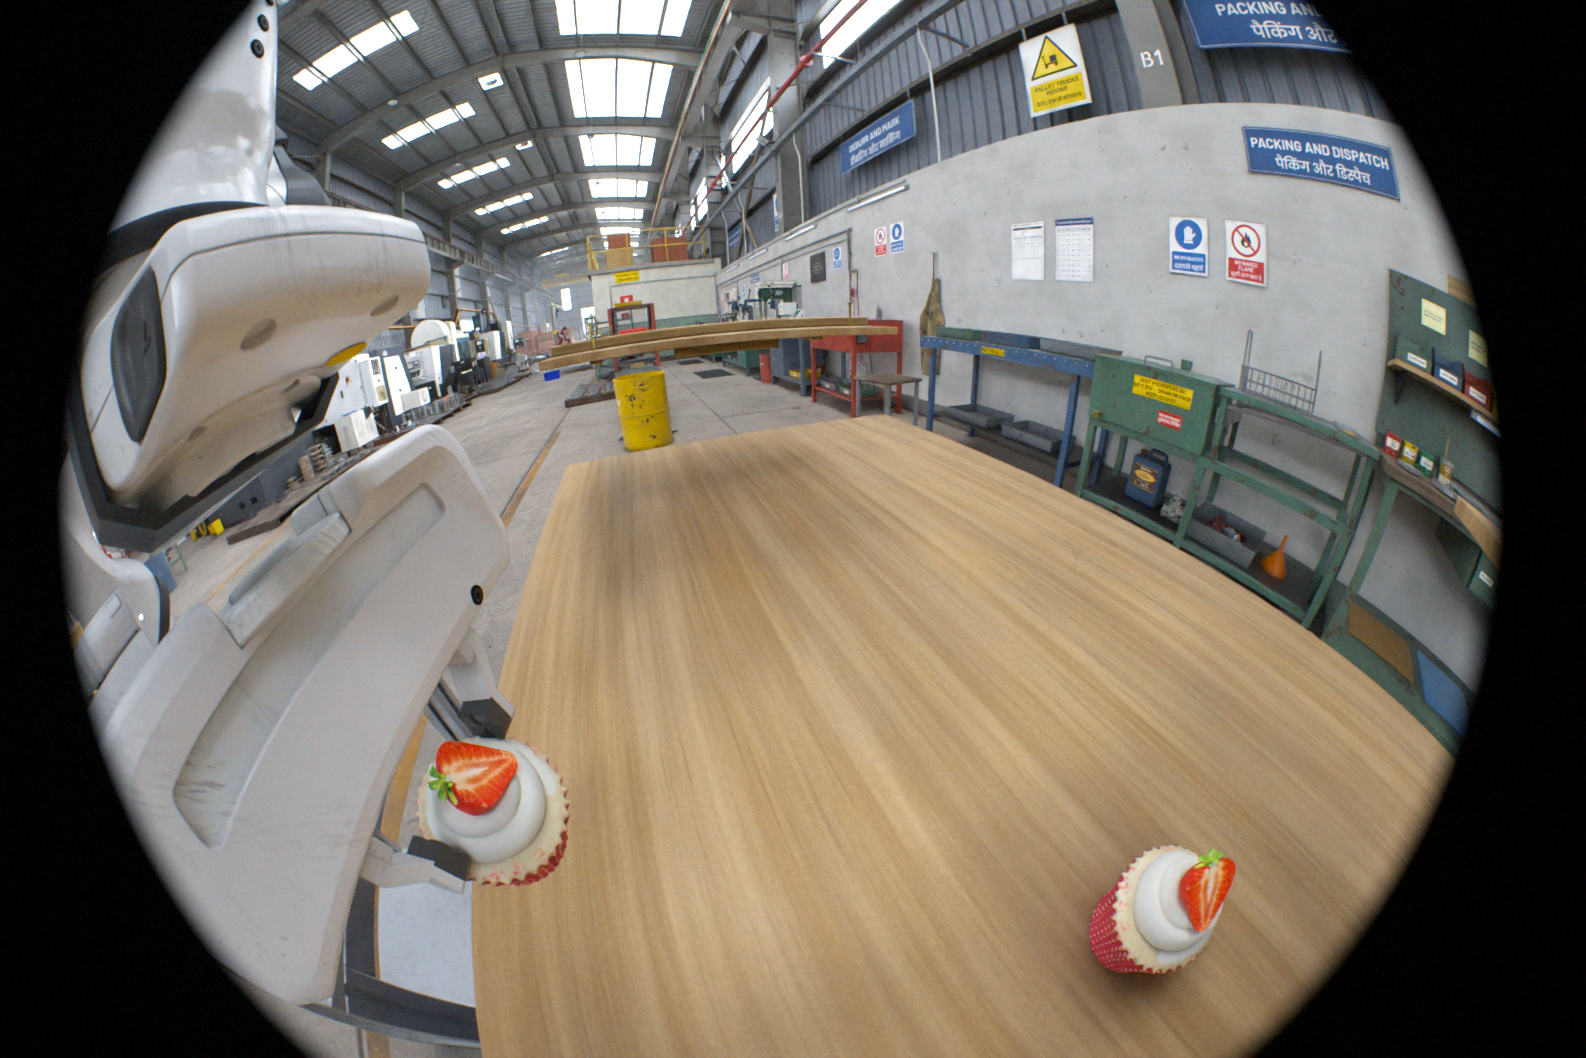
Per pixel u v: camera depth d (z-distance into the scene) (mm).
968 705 251
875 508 535
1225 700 184
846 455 730
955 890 141
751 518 528
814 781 213
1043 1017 64
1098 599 327
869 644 317
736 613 361
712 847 176
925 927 126
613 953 115
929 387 2937
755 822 190
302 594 59
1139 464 1585
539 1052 53
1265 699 164
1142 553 382
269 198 51
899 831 178
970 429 3224
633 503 589
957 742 226
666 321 10909
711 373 7626
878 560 425
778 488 611
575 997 88
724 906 145
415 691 90
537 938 112
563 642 326
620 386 3069
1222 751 150
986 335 2392
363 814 52
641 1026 81
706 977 109
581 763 220
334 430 5747
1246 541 1164
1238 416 1109
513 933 111
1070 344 1819
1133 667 246
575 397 5717
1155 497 1518
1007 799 182
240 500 2515
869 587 385
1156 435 1330
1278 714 146
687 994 100
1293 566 923
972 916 126
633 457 791
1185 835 116
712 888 154
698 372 7931
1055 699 240
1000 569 392
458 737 416
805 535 482
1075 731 212
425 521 119
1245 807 106
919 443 779
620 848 171
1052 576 370
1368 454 402
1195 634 254
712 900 148
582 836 174
